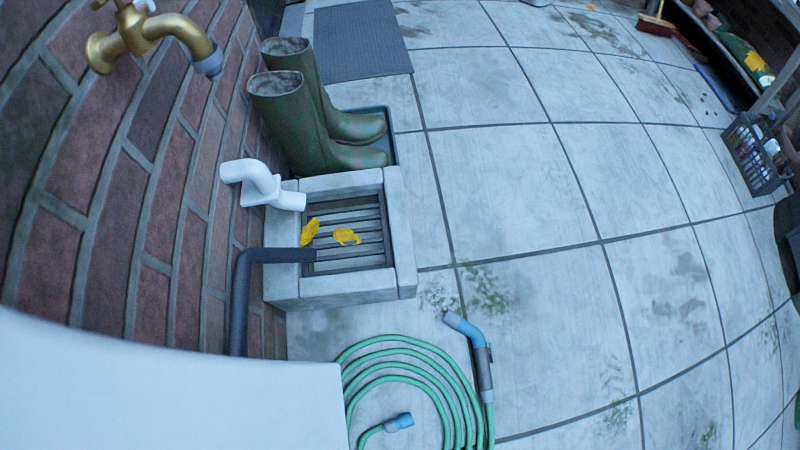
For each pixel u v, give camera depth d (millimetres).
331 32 1265
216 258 485
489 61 1147
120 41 213
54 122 175
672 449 555
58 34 156
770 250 754
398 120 1025
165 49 347
